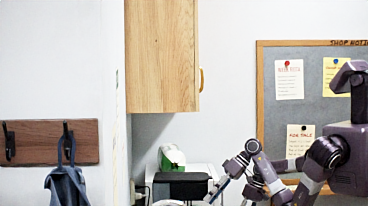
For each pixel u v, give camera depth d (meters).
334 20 4.180
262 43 4.152
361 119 2.965
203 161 4.226
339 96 4.208
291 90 4.192
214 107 4.198
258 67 4.164
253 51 4.176
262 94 4.181
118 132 2.544
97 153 1.757
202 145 4.216
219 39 4.161
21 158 1.750
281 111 4.203
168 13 3.289
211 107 4.197
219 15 4.147
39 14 1.736
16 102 1.754
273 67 4.176
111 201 2.050
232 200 4.256
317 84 4.198
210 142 4.217
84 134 1.751
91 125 1.750
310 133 4.222
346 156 2.874
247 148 3.119
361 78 2.942
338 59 4.187
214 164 4.230
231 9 4.147
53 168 1.774
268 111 4.200
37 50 1.744
